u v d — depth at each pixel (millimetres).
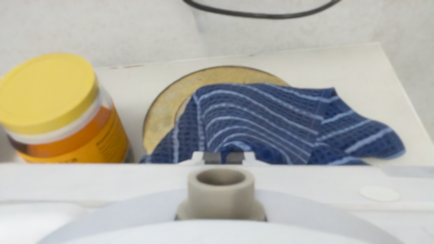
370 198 120
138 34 376
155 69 390
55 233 54
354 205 118
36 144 280
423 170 145
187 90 362
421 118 500
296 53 389
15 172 144
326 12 367
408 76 439
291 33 384
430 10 371
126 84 379
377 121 308
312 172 144
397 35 390
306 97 319
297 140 266
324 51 388
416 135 311
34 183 133
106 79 386
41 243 54
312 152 273
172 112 344
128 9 354
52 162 243
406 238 96
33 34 370
